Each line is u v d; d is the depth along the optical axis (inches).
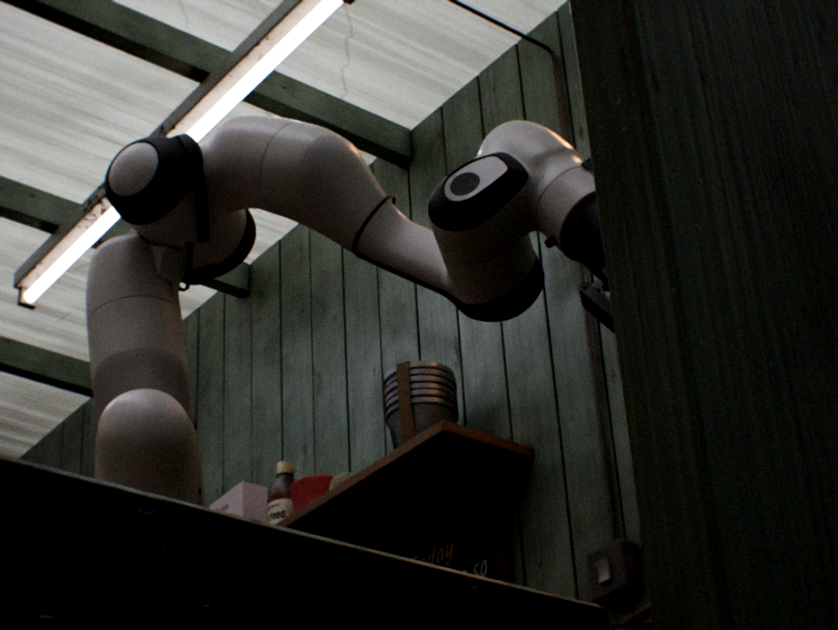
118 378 69.73
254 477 136.82
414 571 10.84
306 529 115.95
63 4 113.67
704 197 13.43
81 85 126.93
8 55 123.46
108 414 65.23
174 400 66.03
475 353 116.58
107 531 9.43
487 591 11.19
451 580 11.02
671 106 13.75
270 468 135.11
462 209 64.44
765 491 12.13
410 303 125.20
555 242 64.29
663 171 13.20
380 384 125.41
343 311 132.96
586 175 64.22
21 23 120.93
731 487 11.88
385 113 131.48
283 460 133.88
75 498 9.39
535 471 107.39
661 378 12.31
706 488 11.72
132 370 69.57
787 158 14.67
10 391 169.46
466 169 65.60
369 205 70.80
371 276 130.97
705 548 11.49
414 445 105.58
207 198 72.10
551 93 118.12
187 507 9.89
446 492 111.74
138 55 117.91
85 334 160.12
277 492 122.73
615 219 13.29
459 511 112.83
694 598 11.38
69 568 9.16
